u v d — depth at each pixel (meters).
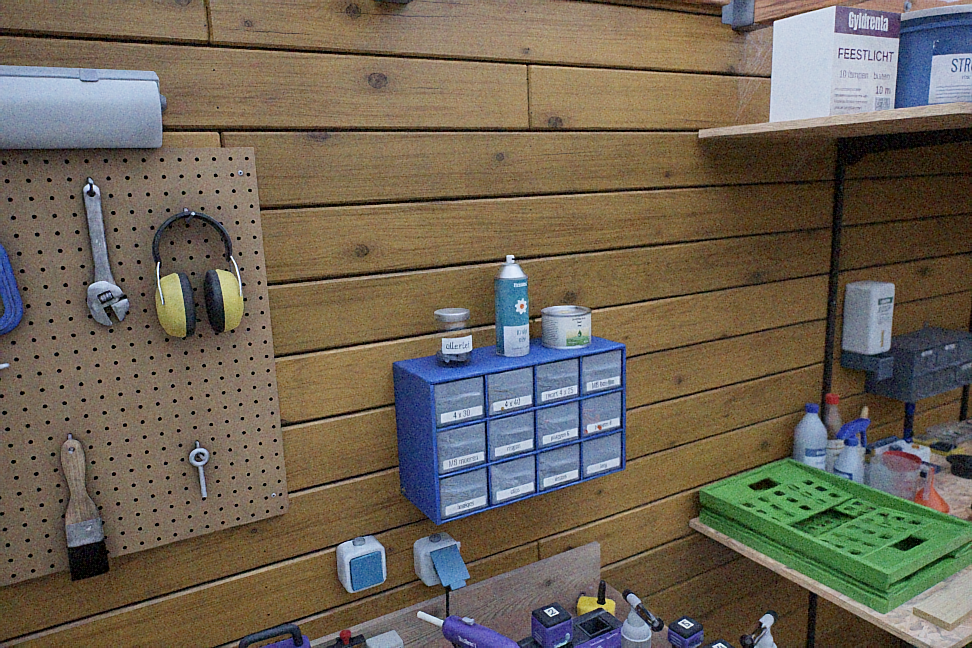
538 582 1.597
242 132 1.158
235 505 1.223
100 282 1.051
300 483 1.301
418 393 1.261
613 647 1.326
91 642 1.164
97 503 1.113
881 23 1.389
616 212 1.569
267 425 1.229
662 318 1.689
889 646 2.478
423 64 1.291
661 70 1.580
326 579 1.357
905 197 2.104
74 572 1.092
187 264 1.124
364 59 1.236
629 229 1.595
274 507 1.259
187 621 1.237
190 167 1.104
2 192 0.989
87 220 1.036
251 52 1.143
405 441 1.347
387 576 1.424
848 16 1.343
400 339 1.362
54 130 0.965
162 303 1.047
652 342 1.685
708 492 1.775
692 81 1.618
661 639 1.461
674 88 1.595
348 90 1.231
